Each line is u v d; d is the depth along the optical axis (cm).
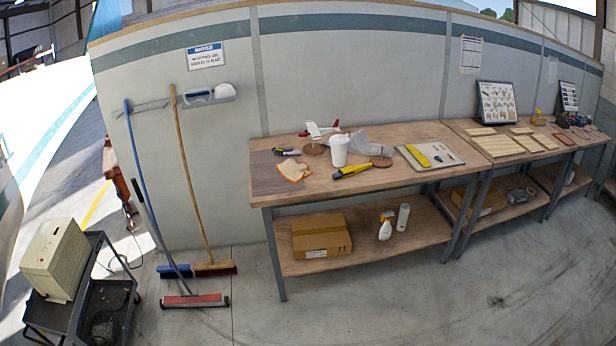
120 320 133.9
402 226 177.5
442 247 198.6
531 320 125.6
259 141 165.7
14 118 102.8
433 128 172.7
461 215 158.8
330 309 164.2
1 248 75.7
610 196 205.8
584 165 260.8
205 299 162.2
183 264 183.7
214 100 137.2
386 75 162.3
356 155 146.8
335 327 152.8
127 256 199.8
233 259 189.1
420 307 157.7
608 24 149.0
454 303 155.3
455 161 137.2
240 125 163.9
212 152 169.6
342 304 166.7
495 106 175.7
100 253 199.6
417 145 153.1
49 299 88.4
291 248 174.0
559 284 140.5
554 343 102.0
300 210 206.5
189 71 140.2
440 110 181.8
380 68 159.3
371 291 173.3
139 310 157.0
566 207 211.4
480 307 147.7
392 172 132.0
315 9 134.7
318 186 125.7
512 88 177.8
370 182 126.2
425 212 193.8
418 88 170.3
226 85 139.1
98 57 120.3
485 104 174.2
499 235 199.4
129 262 194.4
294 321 157.8
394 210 198.4
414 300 163.0
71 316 81.1
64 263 95.2
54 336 116.0
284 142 162.8
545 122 180.7
